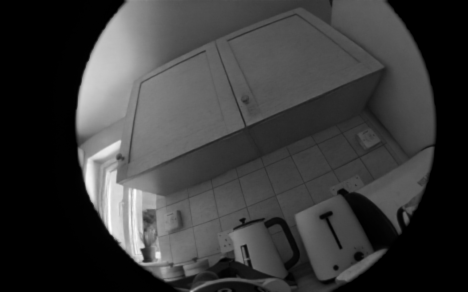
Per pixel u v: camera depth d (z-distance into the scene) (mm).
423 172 367
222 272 118
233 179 826
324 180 722
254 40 877
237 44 895
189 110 706
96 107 1165
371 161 709
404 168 439
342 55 666
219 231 710
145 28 903
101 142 1271
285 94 615
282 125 661
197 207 791
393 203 349
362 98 714
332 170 737
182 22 963
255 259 418
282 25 898
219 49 898
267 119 590
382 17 498
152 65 1110
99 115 1235
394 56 534
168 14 895
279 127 666
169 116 719
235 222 716
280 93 634
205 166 723
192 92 766
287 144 836
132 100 861
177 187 811
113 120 1339
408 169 421
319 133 845
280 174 784
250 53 820
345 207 379
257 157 840
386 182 427
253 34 914
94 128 1309
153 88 877
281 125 658
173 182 748
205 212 769
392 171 485
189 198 825
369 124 802
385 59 584
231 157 738
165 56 1097
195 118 672
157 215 812
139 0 759
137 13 814
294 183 747
